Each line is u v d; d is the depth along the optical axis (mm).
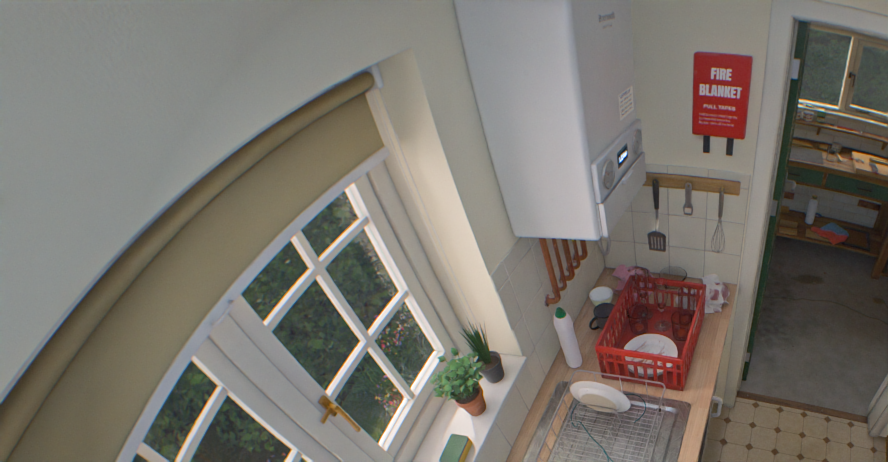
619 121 921
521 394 1349
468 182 810
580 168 852
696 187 1375
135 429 293
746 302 1827
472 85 666
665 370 1383
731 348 2123
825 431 2484
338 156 543
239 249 417
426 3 430
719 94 1042
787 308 3001
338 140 524
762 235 1526
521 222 1013
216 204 339
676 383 1434
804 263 3293
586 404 1329
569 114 731
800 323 2926
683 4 815
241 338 507
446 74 589
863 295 3120
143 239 226
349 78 495
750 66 943
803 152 2598
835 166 2506
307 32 268
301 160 466
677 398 1459
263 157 386
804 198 3259
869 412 2500
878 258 3060
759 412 2541
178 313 337
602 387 1233
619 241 1678
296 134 427
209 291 385
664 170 1353
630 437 1387
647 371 1462
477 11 505
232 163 318
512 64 624
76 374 185
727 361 2226
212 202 330
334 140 515
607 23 660
